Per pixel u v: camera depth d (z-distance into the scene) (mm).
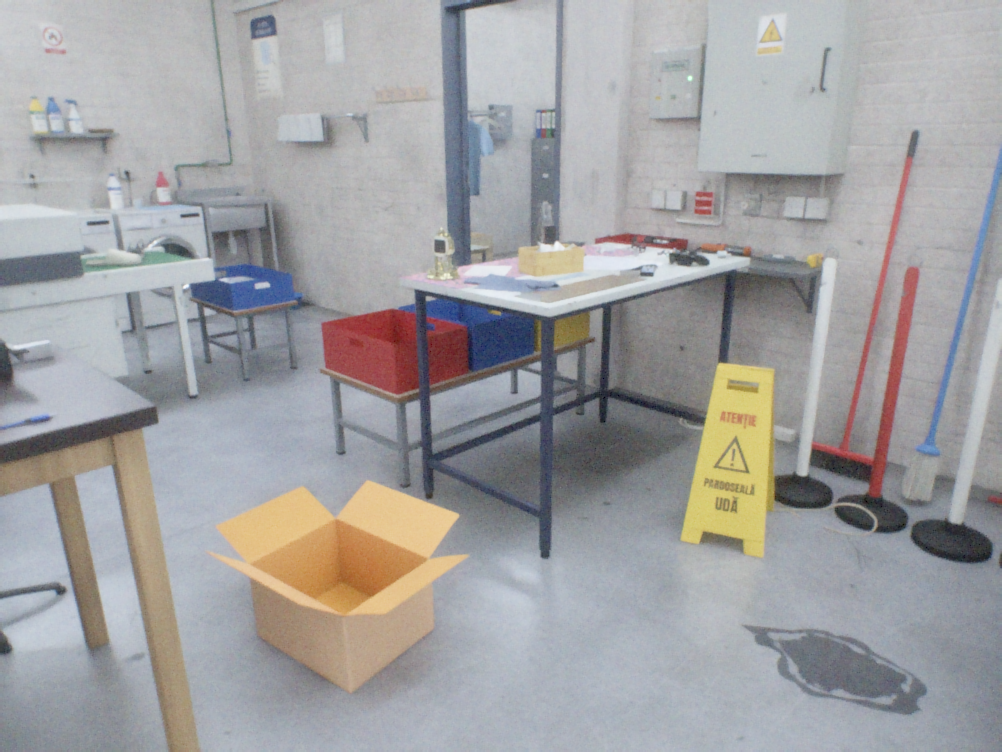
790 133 2870
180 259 3918
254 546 2022
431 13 4385
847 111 2825
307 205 5881
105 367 3608
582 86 3631
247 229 6381
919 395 2933
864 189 2901
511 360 3169
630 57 3492
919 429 2963
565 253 2554
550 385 2209
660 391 3834
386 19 4684
